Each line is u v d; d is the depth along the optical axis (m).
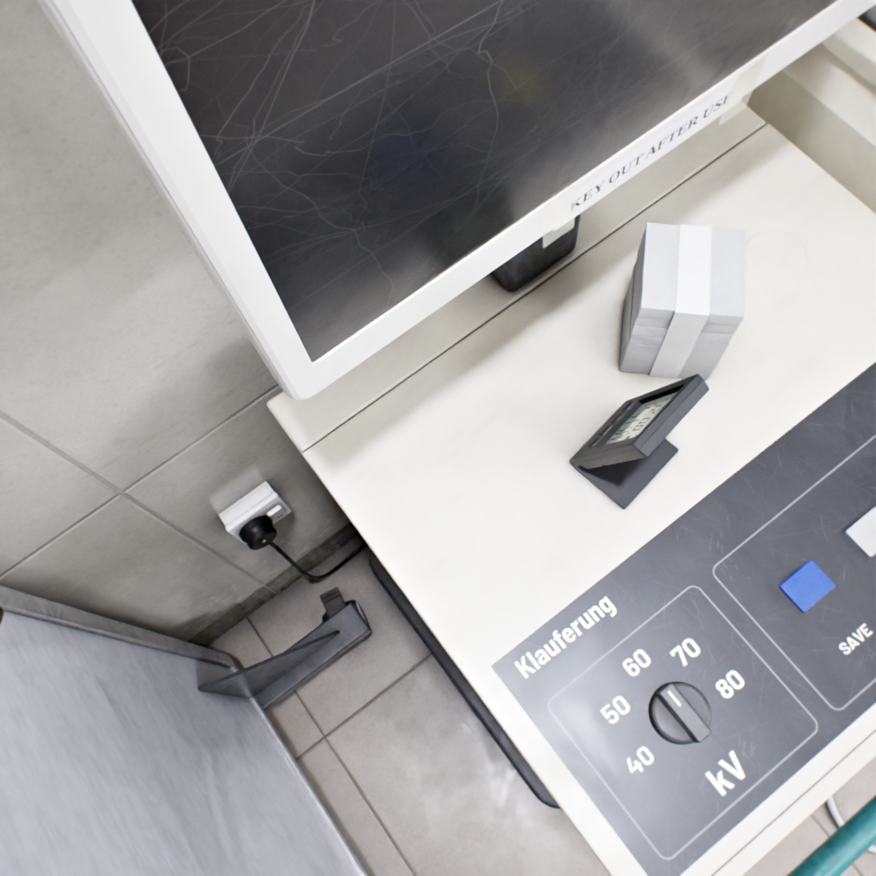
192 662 1.197
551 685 0.613
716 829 0.572
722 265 0.600
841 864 0.599
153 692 0.965
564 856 1.387
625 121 0.440
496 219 0.434
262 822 1.011
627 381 0.694
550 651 0.622
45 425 0.745
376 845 1.413
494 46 0.325
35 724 0.665
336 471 0.684
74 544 0.944
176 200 0.283
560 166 0.433
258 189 0.304
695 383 0.553
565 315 0.719
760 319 0.705
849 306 0.703
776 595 0.624
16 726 0.636
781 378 0.685
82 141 0.542
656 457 0.665
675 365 0.668
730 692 0.602
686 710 0.578
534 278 0.734
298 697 1.508
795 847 1.368
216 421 0.930
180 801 0.826
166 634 1.363
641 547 0.644
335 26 0.267
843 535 0.636
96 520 0.933
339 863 1.200
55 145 0.532
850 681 0.599
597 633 0.624
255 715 1.325
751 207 0.744
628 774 0.588
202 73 0.249
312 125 0.296
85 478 0.853
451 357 0.713
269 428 1.024
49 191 0.556
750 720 0.595
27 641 0.751
